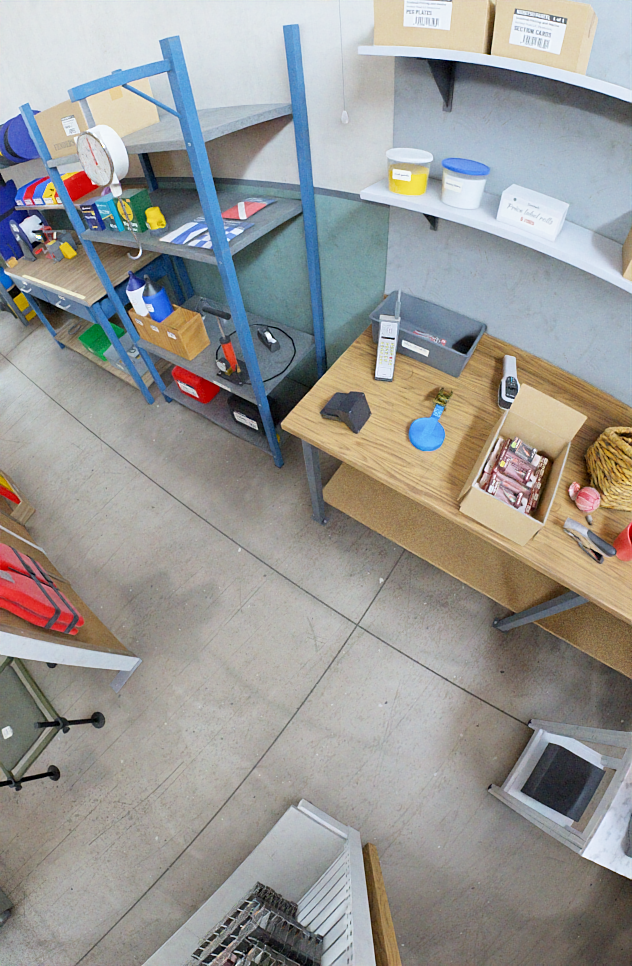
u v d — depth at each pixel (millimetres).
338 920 640
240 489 2060
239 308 1192
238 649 1647
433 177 883
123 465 2215
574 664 1433
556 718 1327
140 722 1490
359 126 869
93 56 945
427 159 723
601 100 458
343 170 1029
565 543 911
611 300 827
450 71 595
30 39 912
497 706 1403
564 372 1111
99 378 2647
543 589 1433
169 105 1076
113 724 1485
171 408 2403
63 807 1259
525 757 1169
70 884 1043
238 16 671
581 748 1130
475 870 1036
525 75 513
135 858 1148
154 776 1361
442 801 1227
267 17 651
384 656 1578
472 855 1076
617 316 847
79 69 1026
